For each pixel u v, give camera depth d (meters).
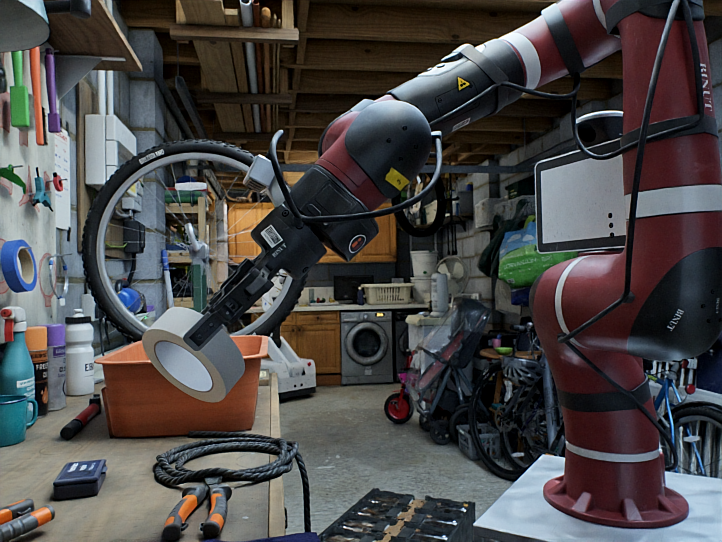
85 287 1.914
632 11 0.691
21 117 1.242
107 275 1.662
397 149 0.614
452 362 4.133
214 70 2.707
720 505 0.888
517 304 4.268
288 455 0.908
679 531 0.801
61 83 1.675
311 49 3.090
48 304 1.491
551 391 3.127
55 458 0.974
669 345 0.687
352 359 6.635
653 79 0.608
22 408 1.080
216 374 0.615
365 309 7.114
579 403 0.885
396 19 2.749
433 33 2.773
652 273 0.683
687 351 0.687
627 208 0.720
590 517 0.837
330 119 4.309
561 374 0.904
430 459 3.842
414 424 4.786
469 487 3.309
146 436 1.090
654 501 0.853
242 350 1.534
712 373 2.659
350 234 0.596
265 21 2.212
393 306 6.691
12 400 1.124
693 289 0.664
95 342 2.010
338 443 4.270
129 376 1.073
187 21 2.199
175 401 1.090
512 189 4.908
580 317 0.779
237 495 0.785
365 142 0.610
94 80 2.054
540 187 1.022
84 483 0.838
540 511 0.880
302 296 7.149
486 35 2.811
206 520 0.660
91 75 2.020
